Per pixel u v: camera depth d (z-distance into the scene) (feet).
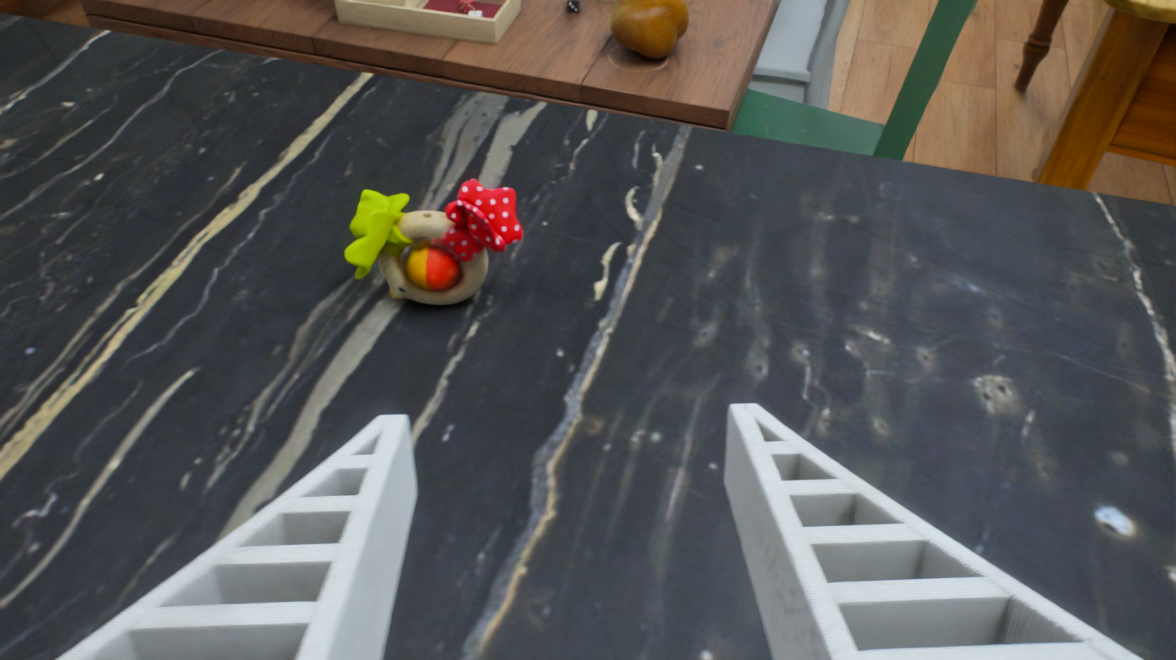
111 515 1.565
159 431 1.699
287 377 1.800
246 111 2.511
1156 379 1.823
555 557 1.516
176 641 0.286
